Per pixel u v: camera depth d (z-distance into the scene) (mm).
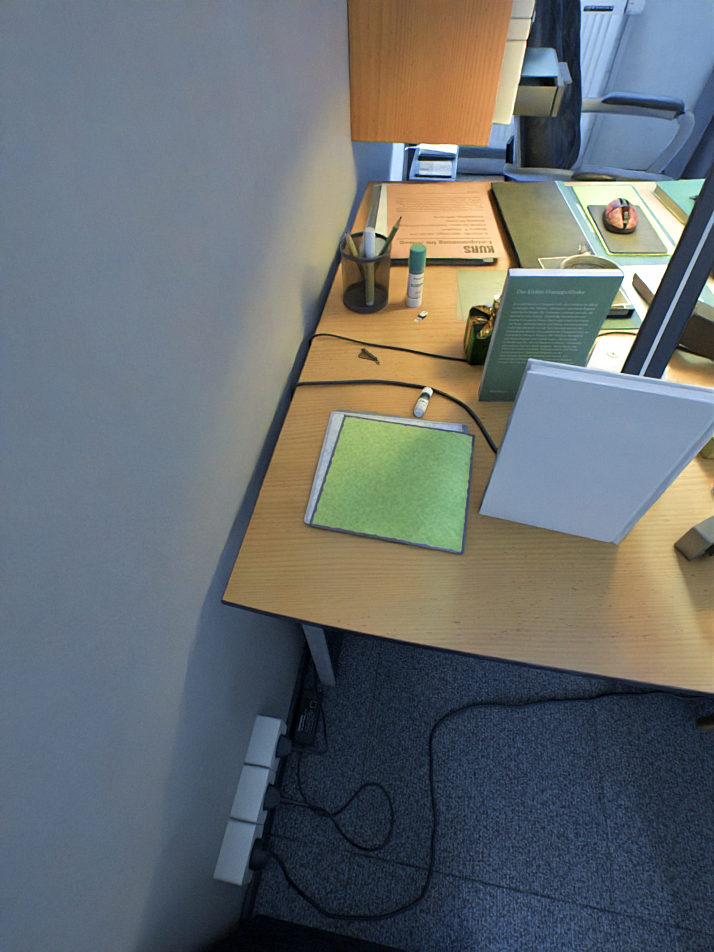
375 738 1078
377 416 653
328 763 1051
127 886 438
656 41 2331
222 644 601
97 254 298
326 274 901
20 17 228
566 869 936
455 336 758
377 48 843
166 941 544
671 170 2639
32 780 300
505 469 488
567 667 458
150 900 489
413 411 663
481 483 588
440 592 506
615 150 2704
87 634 335
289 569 526
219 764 648
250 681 744
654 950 867
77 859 357
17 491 260
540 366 398
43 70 244
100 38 278
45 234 257
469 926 891
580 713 1099
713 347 682
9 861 289
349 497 574
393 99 897
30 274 251
